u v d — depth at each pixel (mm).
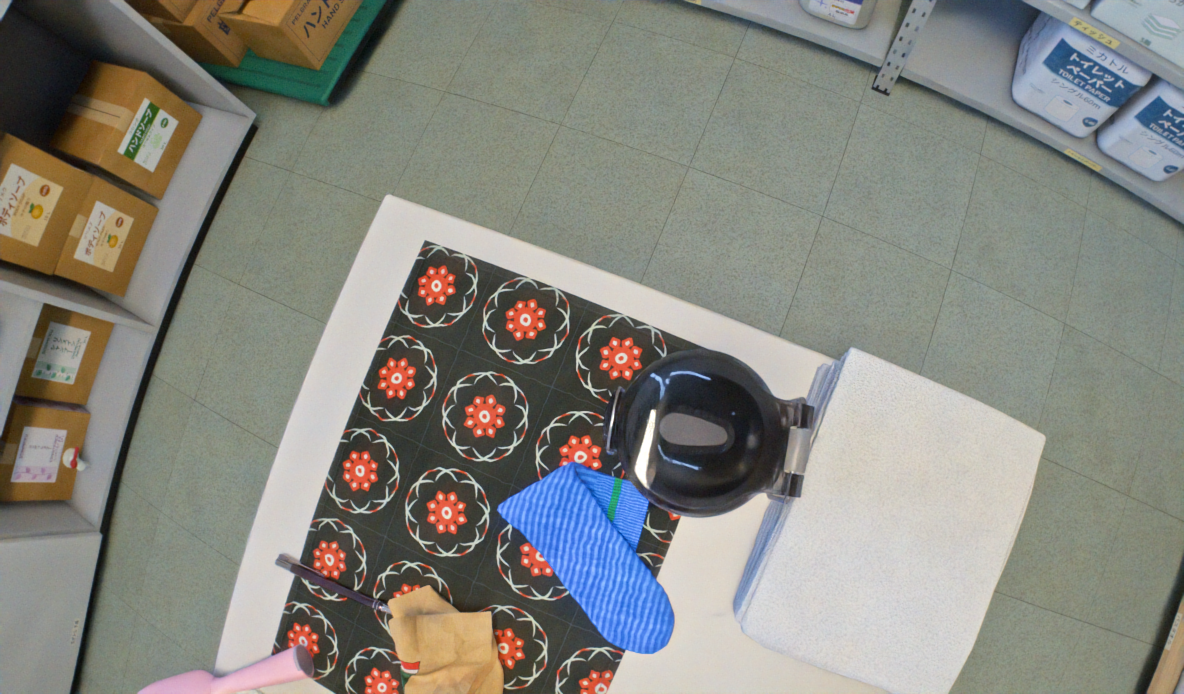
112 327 1377
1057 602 1243
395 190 1464
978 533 438
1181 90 925
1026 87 1182
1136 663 1201
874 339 1346
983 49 1288
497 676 530
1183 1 750
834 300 1362
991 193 1367
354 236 1457
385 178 1470
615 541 536
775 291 1373
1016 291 1336
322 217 1470
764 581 448
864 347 1346
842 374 462
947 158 1384
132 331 1373
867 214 1380
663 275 1394
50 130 1295
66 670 1261
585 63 1471
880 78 1362
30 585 1111
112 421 1349
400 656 485
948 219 1366
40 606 1149
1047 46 1055
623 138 1439
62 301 1058
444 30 1513
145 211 1364
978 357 1325
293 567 553
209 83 1238
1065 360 1309
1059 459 1284
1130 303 1311
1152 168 1159
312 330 1436
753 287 1377
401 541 558
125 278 1373
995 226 1357
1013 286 1338
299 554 564
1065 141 1249
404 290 586
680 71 1452
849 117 1411
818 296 1366
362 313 588
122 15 947
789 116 1420
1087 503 1265
